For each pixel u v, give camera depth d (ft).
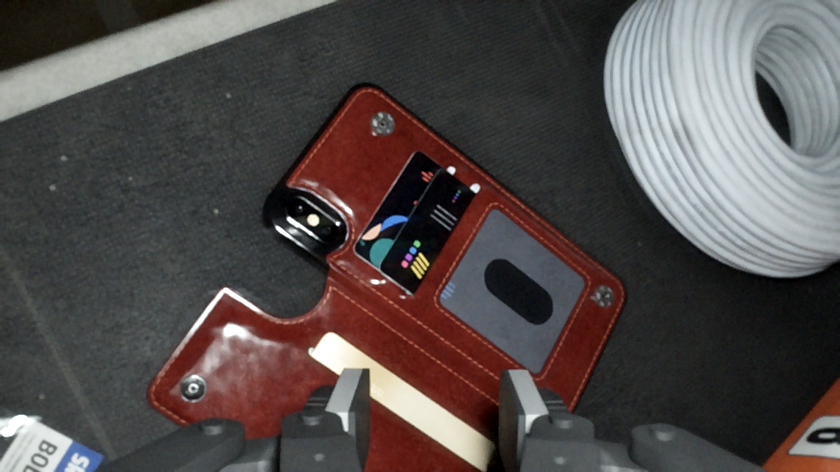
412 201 0.926
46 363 0.764
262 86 0.921
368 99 0.934
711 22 1.000
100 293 0.799
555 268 0.988
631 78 1.053
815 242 1.007
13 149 0.792
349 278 0.879
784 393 1.161
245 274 0.866
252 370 0.827
